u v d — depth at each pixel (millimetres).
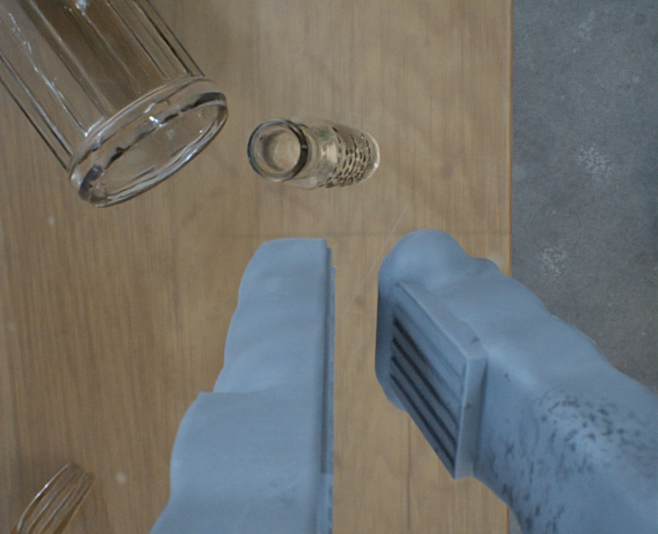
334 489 364
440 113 328
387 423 353
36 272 389
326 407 123
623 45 1110
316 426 114
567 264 1169
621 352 1167
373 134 337
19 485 409
